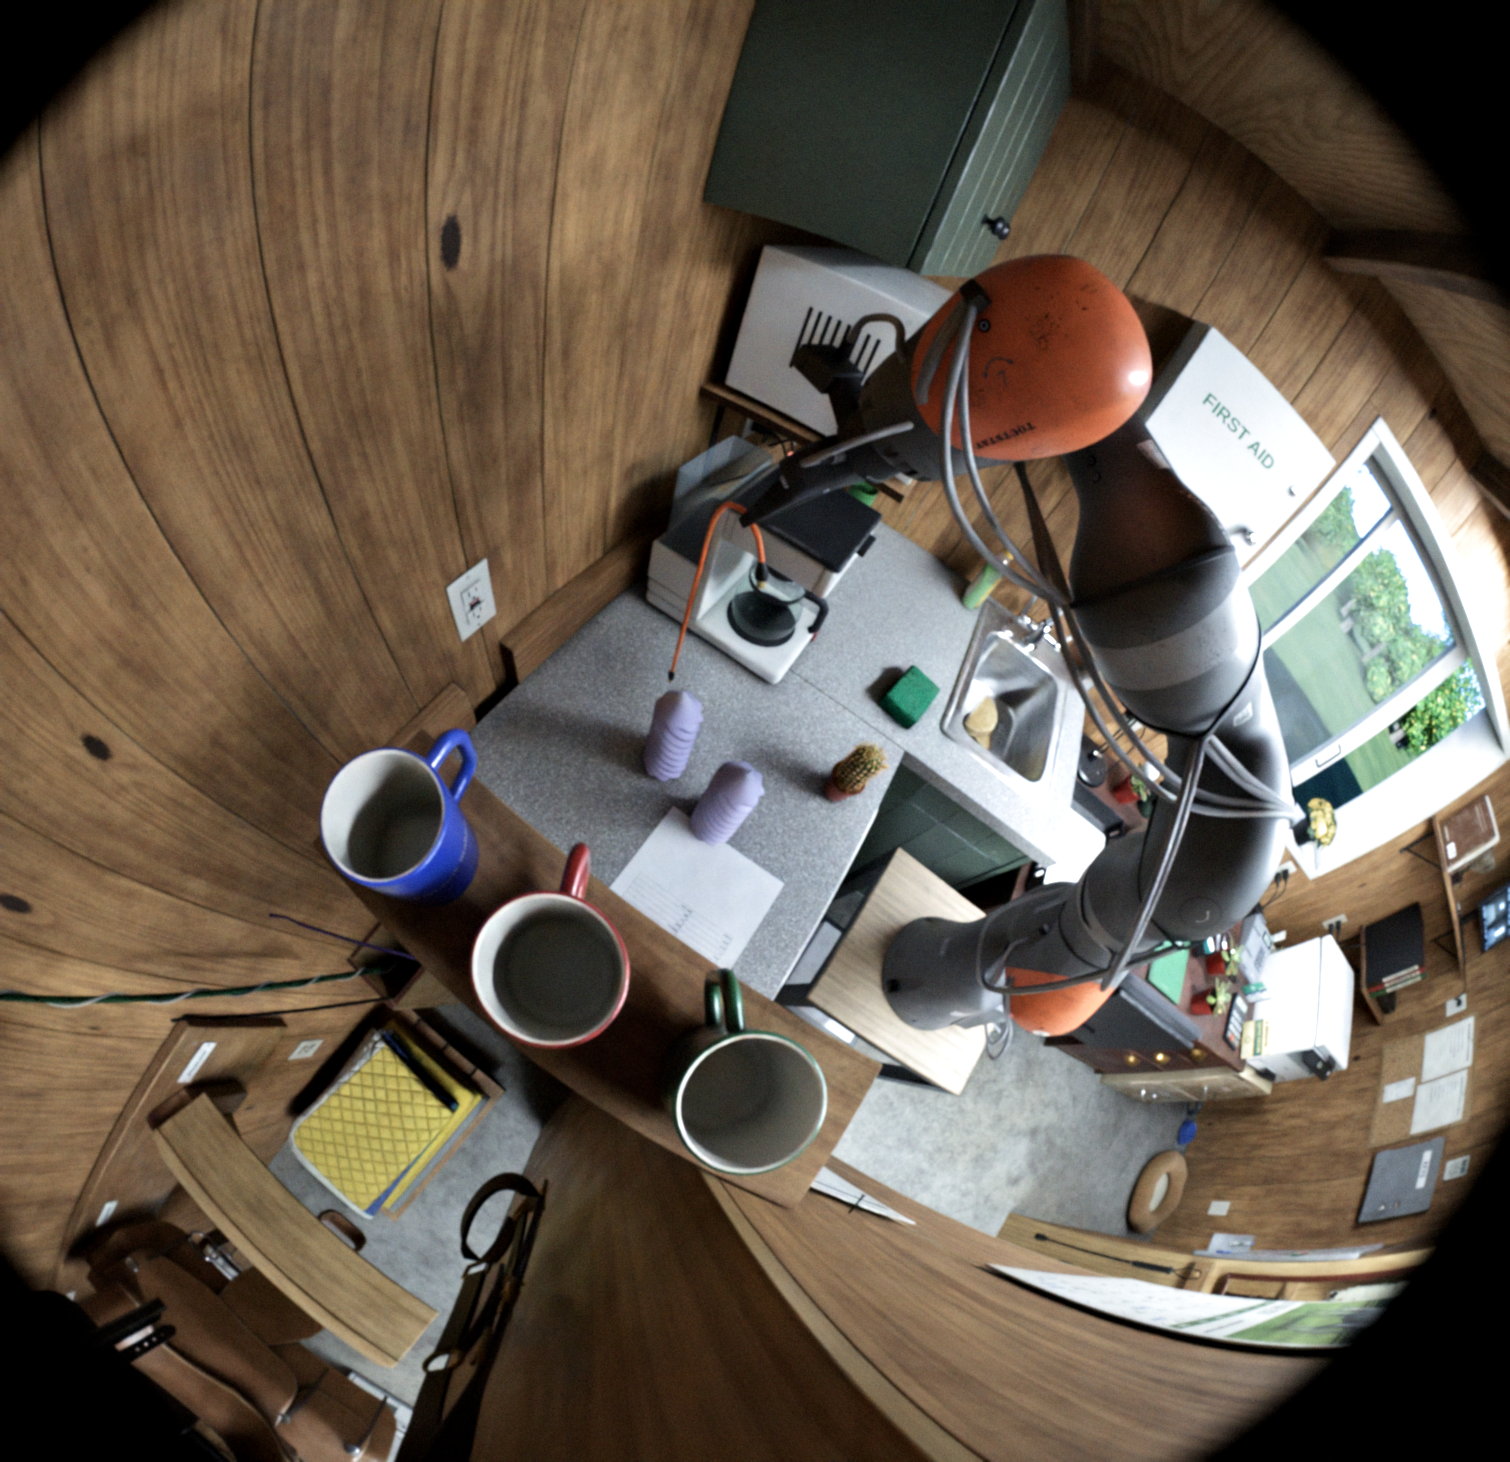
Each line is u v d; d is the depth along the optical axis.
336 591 0.433
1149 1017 0.771
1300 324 0.336
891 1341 0.082
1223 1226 0.655
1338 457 0.426
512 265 0.353
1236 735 0.272
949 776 0.932
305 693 0.461
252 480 0.279
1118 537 0.258
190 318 0.149
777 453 1.258
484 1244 0.872
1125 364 0.172
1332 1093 0.628
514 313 0.401
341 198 0.178
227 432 0.233
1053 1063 1.469
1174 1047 0.777
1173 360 0.581
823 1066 0.307
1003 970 0.645
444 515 0.515
